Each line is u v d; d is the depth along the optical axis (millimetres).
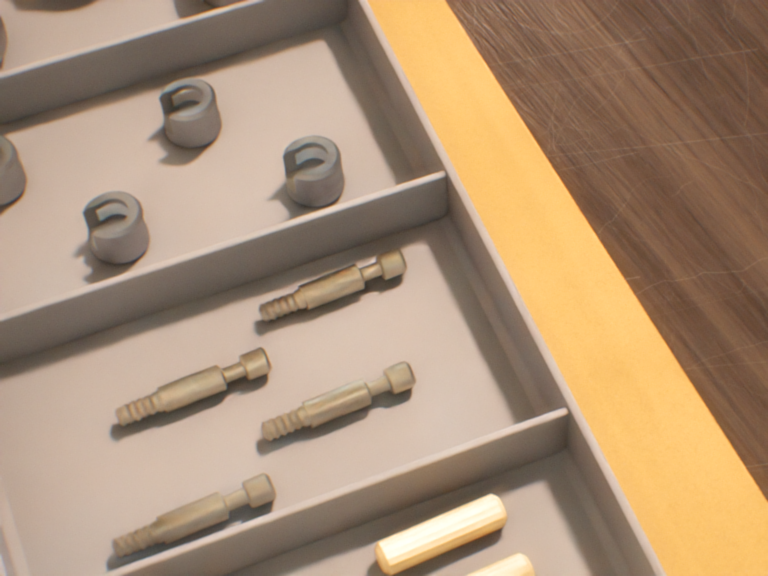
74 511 405
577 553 399
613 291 443
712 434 420
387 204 438
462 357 428
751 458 424
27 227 451
